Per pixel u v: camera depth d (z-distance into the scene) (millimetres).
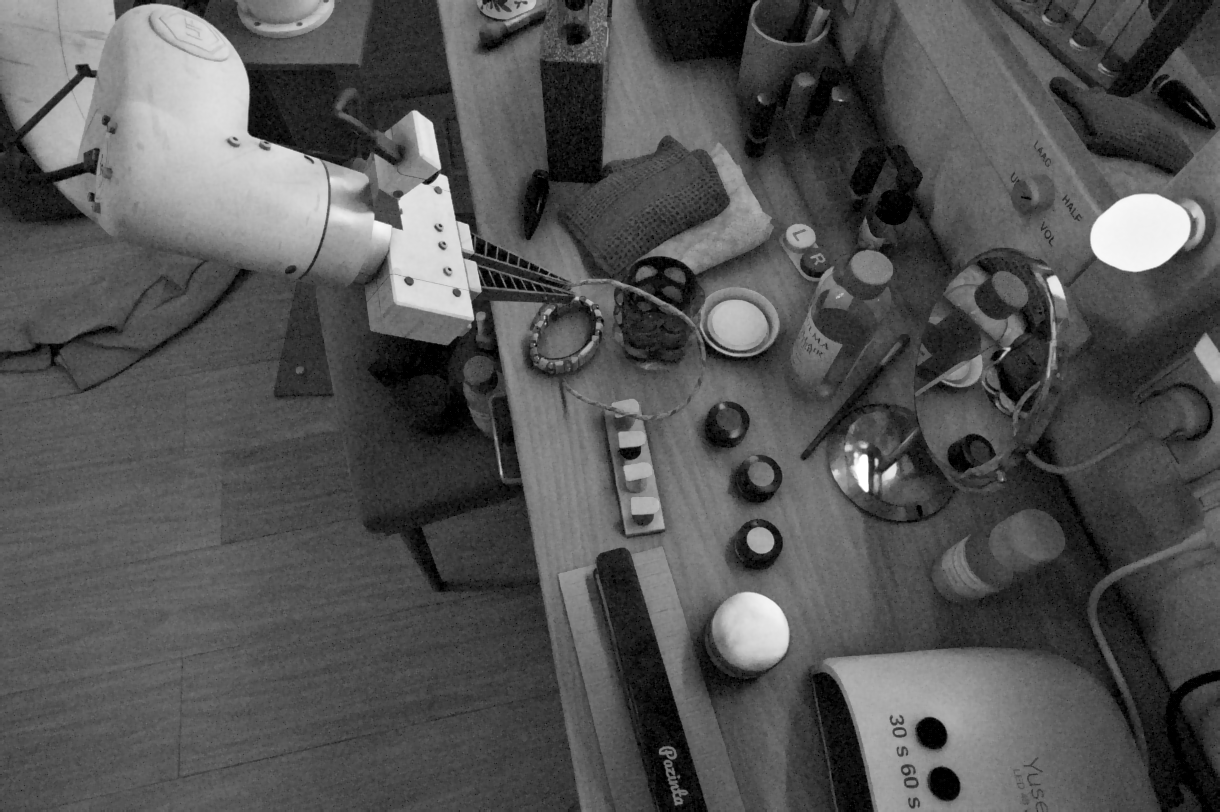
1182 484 544
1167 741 563
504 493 997
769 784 546
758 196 796
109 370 1526
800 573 616
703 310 714
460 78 869
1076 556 625
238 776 1213
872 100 861
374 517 950
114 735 1238
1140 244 430
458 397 1021
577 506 639
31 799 1195
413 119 422
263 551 1379
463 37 901
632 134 833
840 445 657
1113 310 519
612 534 628
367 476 970
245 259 424
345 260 448
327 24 999
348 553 1379
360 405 1015
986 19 605
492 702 1269
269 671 1286
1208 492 511
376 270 472
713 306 726
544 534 627
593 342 692
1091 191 525
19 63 470
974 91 619
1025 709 480
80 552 1373
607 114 846
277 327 1595
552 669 1294
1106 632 598
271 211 411
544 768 1225
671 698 515
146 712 1254
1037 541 501
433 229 504
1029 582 615
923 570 618
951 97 720
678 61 886
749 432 672
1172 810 537
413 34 1751
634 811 534
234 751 1230
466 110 846
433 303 474
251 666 1289
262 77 1613
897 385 696
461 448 988
